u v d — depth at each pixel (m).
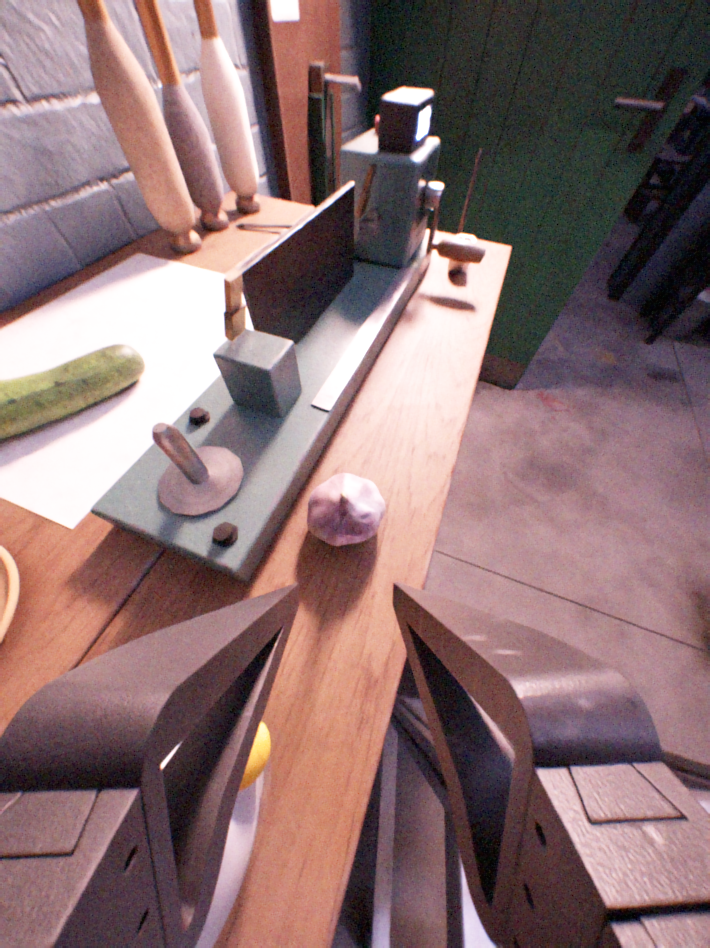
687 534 1.236
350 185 0.309
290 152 0.686
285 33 0.573
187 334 0.359
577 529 1.227
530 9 0.781
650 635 1.028
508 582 1.102
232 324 0.204
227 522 0.203
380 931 0.596
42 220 0.378
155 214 0.418
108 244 0.451
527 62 0.843
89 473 0.254
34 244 0.378
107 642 0.191
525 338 1.411
